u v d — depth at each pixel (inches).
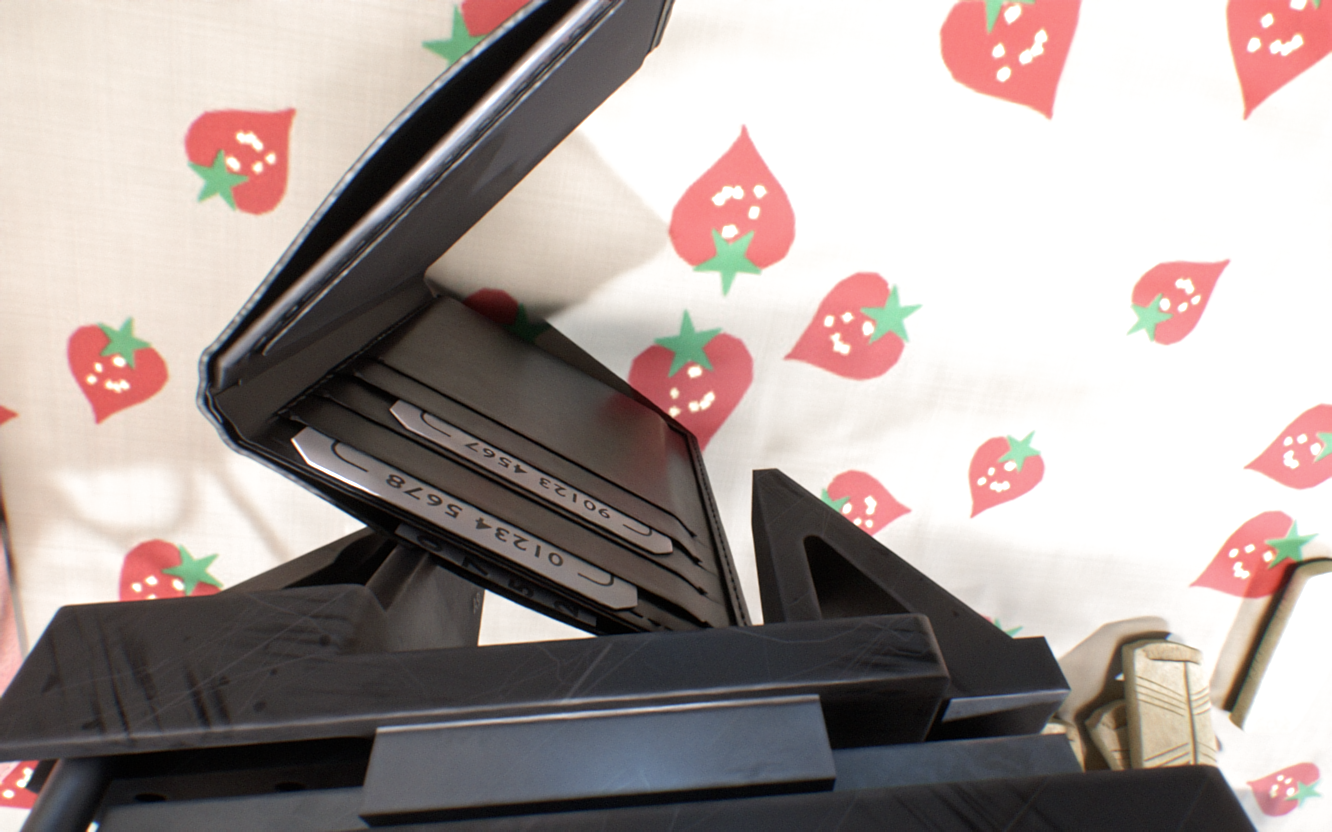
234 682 2.89
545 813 2.70
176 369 8.23
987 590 10.05
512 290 8.22
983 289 8.63
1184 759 9.95
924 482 9.42
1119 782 2.49
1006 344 8.88
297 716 2.78
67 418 8.32
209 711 2.80
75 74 7.20
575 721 2.82
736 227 8.17
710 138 7.84
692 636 2.96
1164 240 8.59
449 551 4.15
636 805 2.71
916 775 2.82
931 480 9.42
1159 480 9.68
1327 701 11.21
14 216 7.58
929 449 9.27
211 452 8.58
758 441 9.06
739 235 8.20
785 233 8.24
